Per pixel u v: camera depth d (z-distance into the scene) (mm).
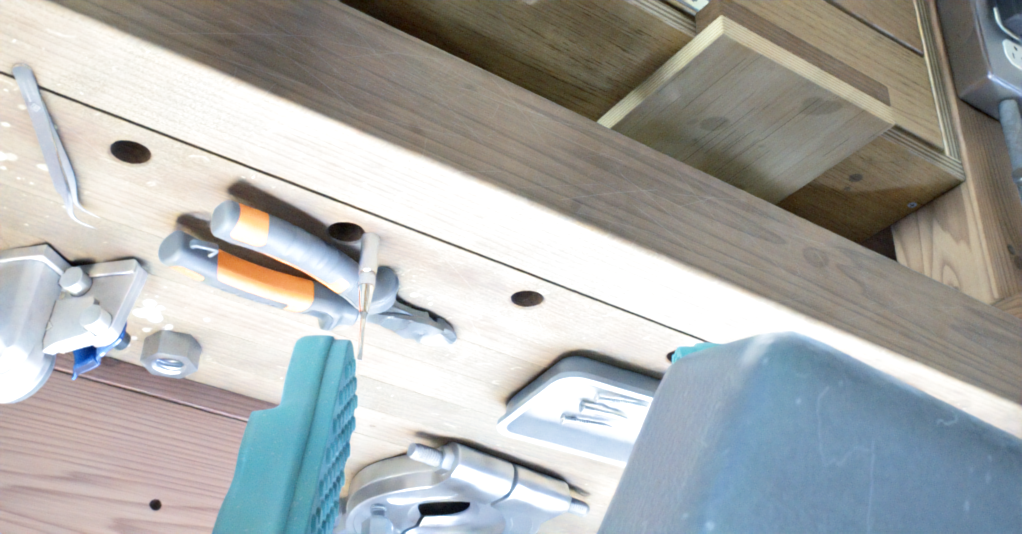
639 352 797
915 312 836
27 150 628
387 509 938
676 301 745
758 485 74
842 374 76
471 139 660
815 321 767
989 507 76
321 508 202
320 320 728
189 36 581
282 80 602
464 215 672
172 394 818
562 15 914
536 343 788
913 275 855
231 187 652
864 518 74
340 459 224
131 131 615
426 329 753
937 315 850
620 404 839
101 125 611
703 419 80
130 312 758
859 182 1081
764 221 782
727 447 75
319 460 206
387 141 625
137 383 807
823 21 1058
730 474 74
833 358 76
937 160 1064
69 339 684
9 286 688
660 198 731
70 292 703
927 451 76
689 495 75
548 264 712
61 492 748
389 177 644
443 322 760
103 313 682
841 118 982
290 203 664
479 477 899
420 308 753
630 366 813
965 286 1042
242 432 835
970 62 1125
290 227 655
